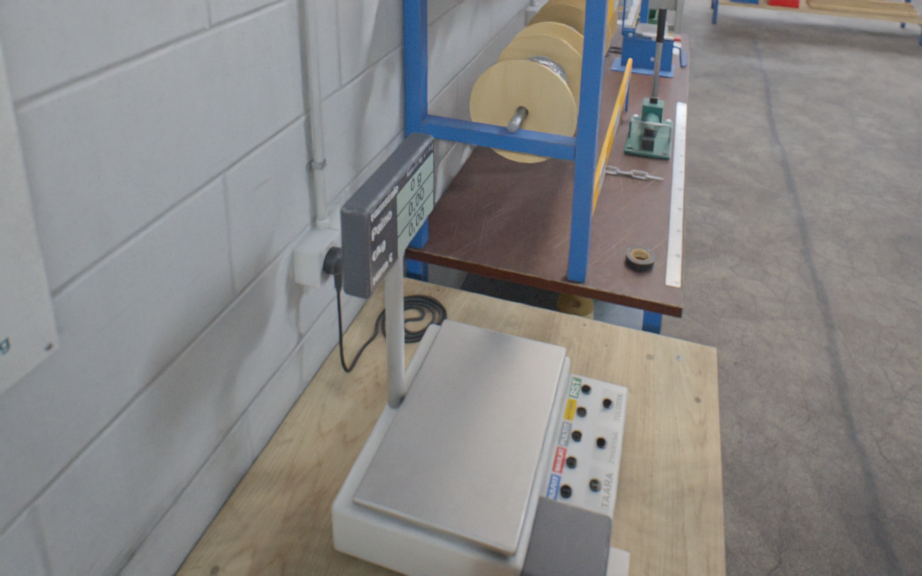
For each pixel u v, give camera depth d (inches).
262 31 35.35
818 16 271.98
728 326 98.21
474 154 75.76
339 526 32.86
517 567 30.36
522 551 31.01
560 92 54.73
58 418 25.35
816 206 131.13
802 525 70.06
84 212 25.52
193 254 31.86
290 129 38.99
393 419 36.76
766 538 68.64
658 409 43.00
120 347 28.00
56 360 24.99
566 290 54.98
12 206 22.46
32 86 22.90
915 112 178.48
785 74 203.88
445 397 38.27
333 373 44.96
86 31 24.78
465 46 70.30
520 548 31.10
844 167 147.15
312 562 33.43
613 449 37.64
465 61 70.84
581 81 50.14
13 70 22.18
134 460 29.47
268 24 35.81
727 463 76.73
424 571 31.98
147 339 29.48
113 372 27.76
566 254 58.43
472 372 40.09
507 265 56.69
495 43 82.08
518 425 36.63
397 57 53.13
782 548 67.73
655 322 53.86
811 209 130.00
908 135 164.32
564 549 31.36
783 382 88.42
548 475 36.03
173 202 30.17
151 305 29.50
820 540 68.62
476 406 37.74
